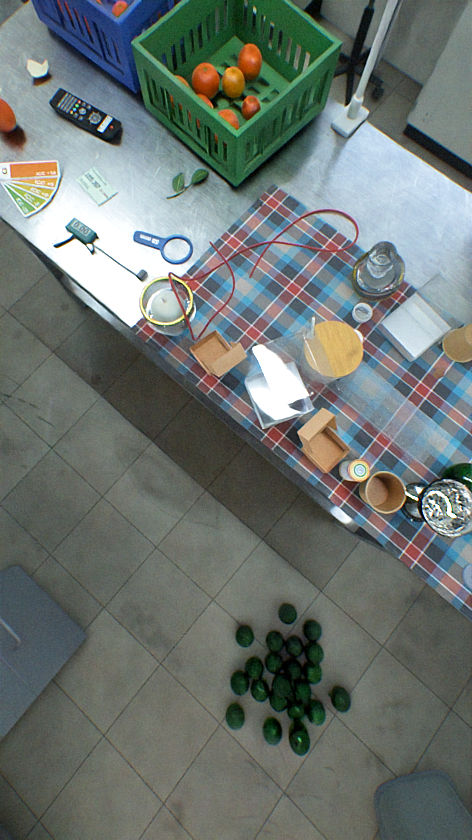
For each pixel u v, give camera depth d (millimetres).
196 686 1412
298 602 1468
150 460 1570
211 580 1482
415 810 1264
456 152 1719
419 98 1657
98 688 1411
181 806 1346
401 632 1448
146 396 1620
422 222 771
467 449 683
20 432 1590
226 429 1594
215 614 1459
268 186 787
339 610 1462
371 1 1592
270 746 1378
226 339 721
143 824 1337
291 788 1356
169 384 1630
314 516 1529
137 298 738
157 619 1455
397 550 650
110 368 1643
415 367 712
